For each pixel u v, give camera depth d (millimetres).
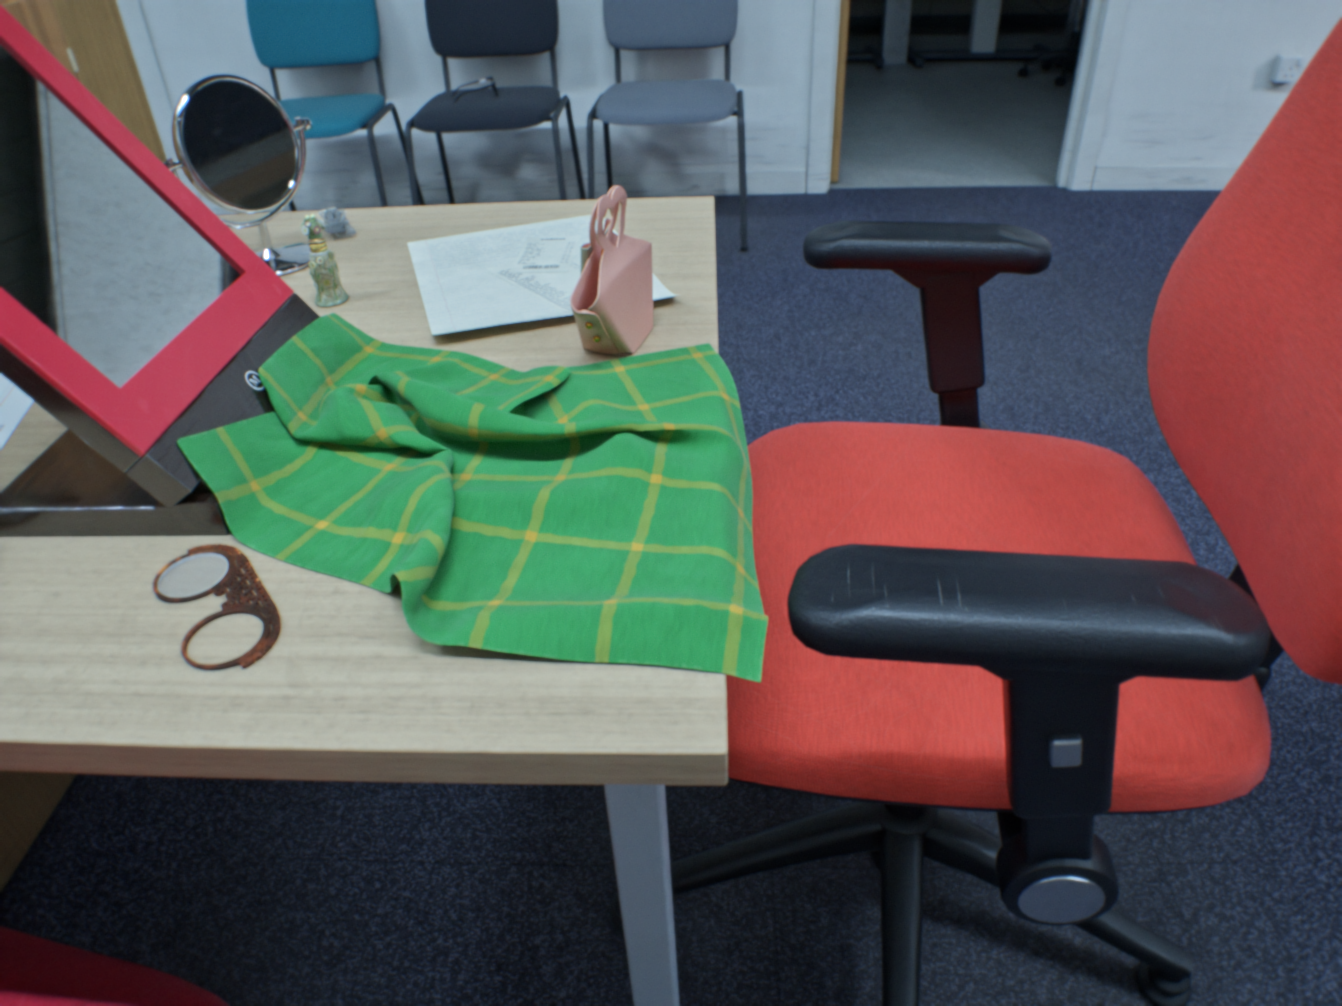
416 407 602
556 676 437
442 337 757
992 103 4527
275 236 996
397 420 600
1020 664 457
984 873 997
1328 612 550
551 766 406
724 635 443
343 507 557
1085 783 532
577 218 994
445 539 493
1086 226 3001
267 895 1125
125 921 1097
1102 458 921
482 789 1250
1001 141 3917
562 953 1054
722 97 2743
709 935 1066
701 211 999
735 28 2918
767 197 3356
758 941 1057
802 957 1039
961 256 890
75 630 475
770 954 1043
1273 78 3044
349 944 1069
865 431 975
